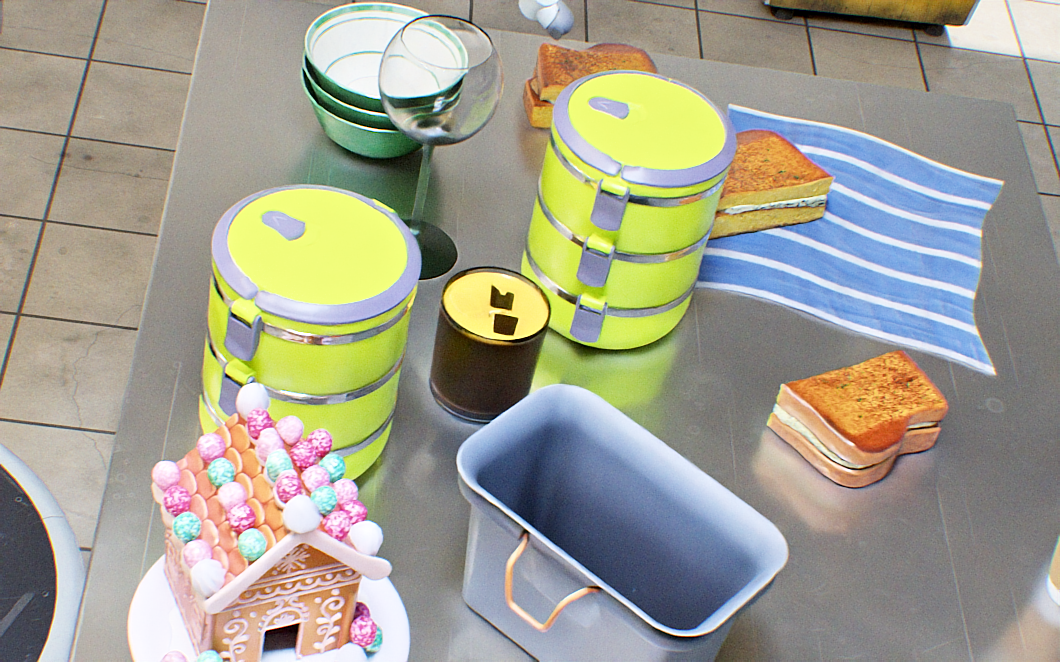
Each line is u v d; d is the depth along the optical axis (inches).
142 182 119.38
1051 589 60.97
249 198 56.81
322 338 54.37
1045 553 62.55
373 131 68.85
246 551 47.33
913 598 60.28
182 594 51.00
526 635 55.81
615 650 53.26
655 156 61.33
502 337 60.64
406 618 52.81
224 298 54.99
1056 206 132.53
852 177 75.21
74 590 83.63
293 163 70.55
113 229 115.94
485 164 72.27
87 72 126.25
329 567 49.07
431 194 70.53
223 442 49.59
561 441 56.84
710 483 54.59
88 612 54.99
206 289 65.13
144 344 62.85
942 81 141.23
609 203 61.02
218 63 74.09
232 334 54.72
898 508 62.95
